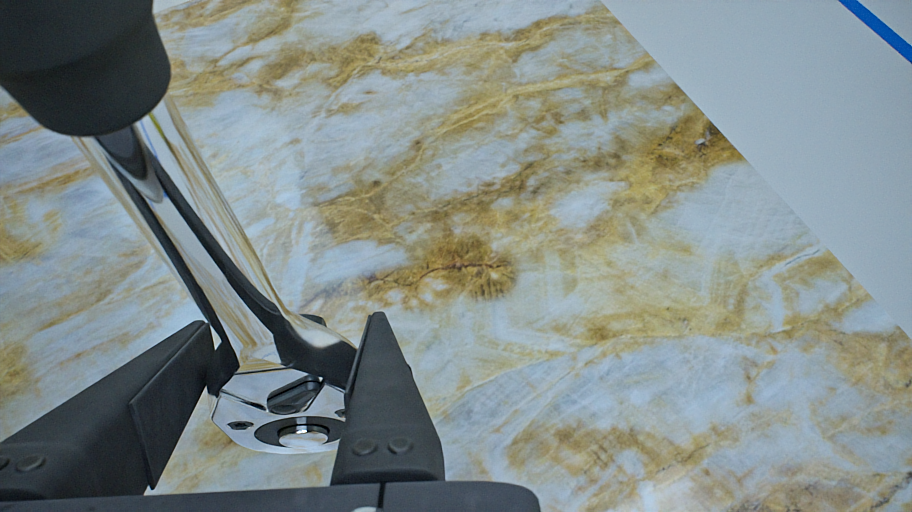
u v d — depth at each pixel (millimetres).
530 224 391
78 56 74
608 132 422
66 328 365
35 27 69
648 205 396
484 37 463
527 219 393
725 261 377
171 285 376
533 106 433
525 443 331
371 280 376
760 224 388
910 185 400
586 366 349
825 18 467
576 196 399
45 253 388
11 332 365
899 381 343
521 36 462
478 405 341
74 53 73
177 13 479
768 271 374
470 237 387
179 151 100
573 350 354
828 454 326
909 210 392
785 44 456
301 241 388
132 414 140
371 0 482
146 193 100
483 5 477
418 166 412
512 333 359
